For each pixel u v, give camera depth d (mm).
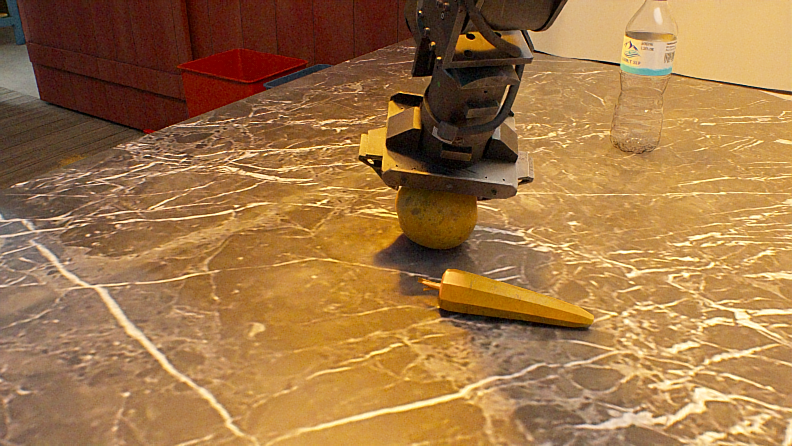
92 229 613
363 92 1003
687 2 1086
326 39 2451
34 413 403
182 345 466
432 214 552
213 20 2725
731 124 908
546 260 578
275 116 900
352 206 664
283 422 403
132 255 573
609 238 614
